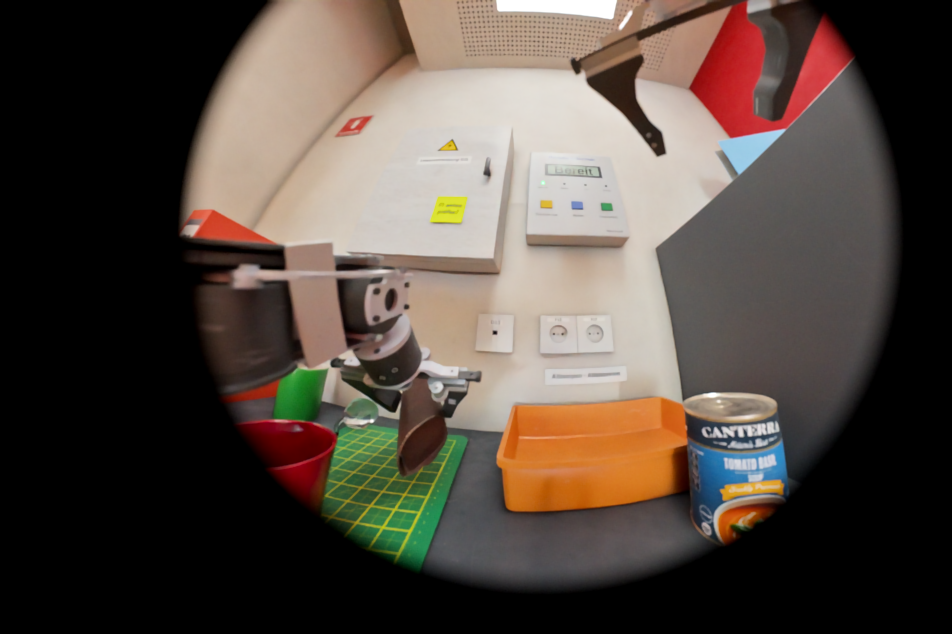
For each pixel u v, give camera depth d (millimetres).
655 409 338
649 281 506
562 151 722
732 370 270
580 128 798
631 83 124
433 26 868
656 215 607
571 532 121
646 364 412
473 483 186
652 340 437
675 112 940
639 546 100
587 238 501
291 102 596
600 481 160
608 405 345
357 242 411
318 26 607
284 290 85
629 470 164
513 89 945
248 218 499
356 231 424
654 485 156
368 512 112
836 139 143
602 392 384
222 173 401
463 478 193
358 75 916
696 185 684
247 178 484
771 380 204
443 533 111
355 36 820
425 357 199
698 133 861
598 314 463
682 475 159
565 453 259
